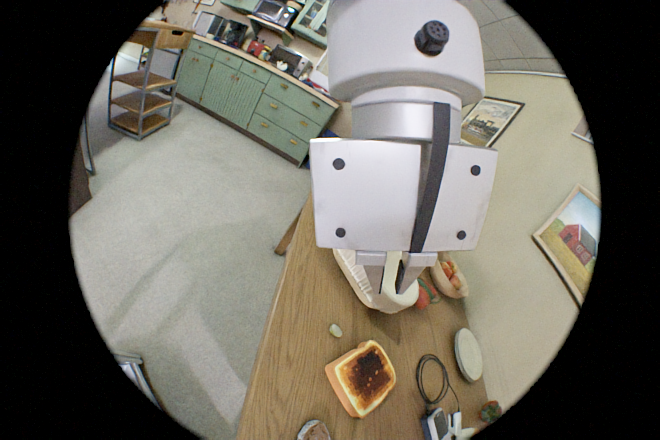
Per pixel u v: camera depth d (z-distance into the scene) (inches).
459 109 2.68
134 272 21.09
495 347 16.13
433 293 16.49
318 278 13.81
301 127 74.47
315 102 67.68
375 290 5.29
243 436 3.63
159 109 41.10
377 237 4.05
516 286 18.56
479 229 3.56
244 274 37.59
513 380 10.30
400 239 3.98
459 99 2.58
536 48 16.19
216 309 28.39
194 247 33.82
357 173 3.58
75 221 13.93
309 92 66.30
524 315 14.98
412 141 3.18
